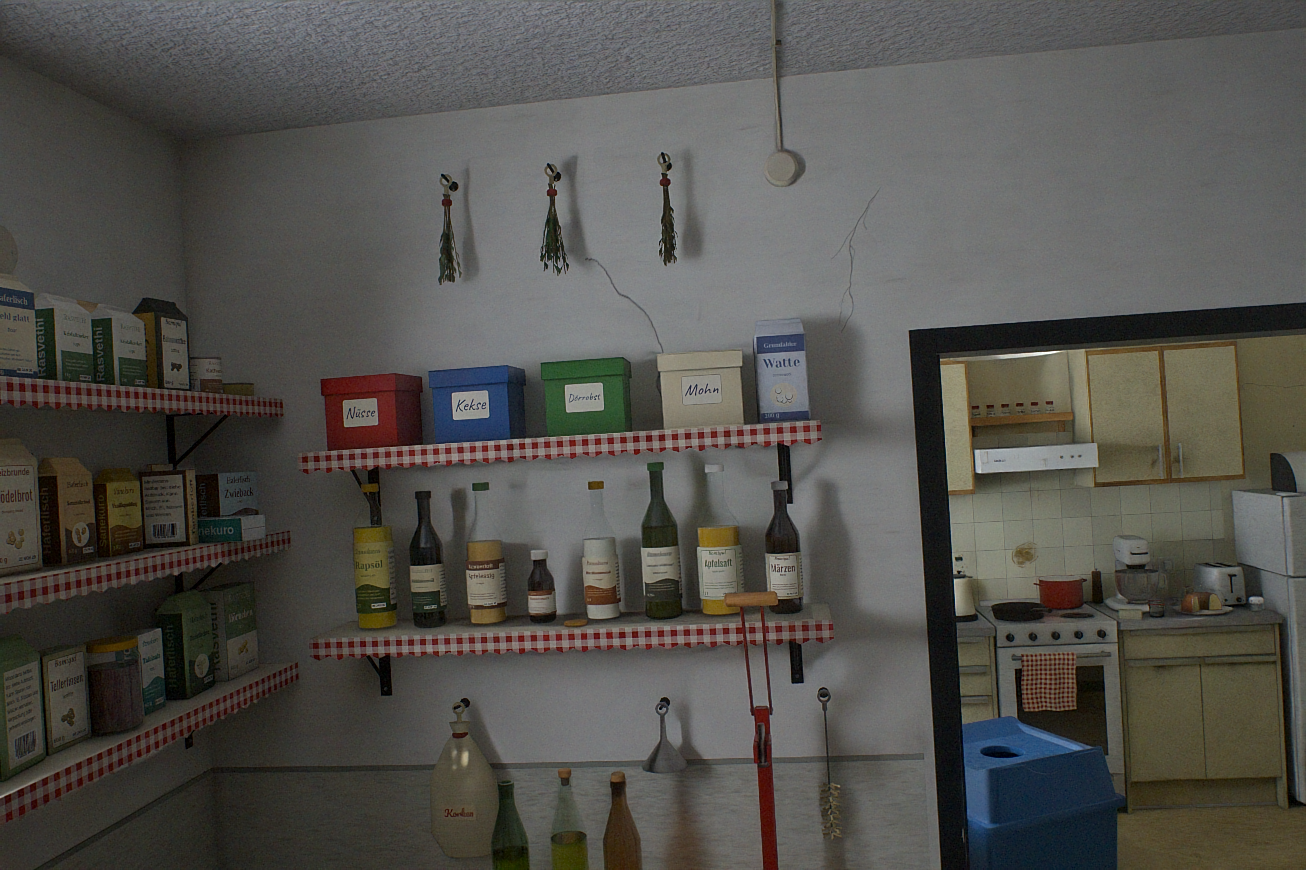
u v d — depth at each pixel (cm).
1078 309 202.2
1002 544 545.8
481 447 196.5
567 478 214.9
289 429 222.7
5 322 148.9
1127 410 507.3
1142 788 487.8
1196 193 199.5
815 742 208.2
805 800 208.3
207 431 215.6
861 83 207.7
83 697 163.0
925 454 204.7
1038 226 203.2
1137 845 445.6
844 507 207.8
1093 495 540.1
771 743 191.0
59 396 151.7
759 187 210.2
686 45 190.2
